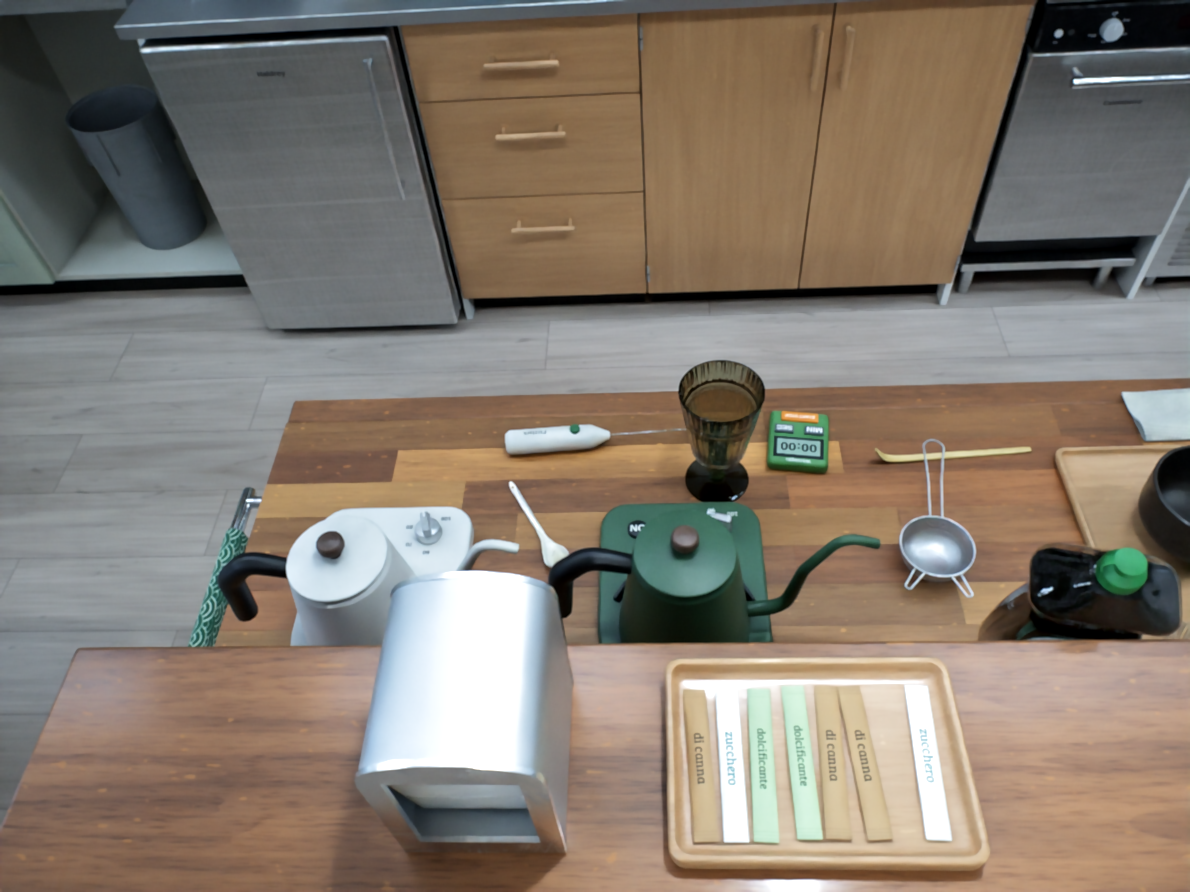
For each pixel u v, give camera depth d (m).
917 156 2.130
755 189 2.210
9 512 2.244
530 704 0.520
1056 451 1.042
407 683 0.524
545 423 1.119
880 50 1.939
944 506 1.004
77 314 2.711
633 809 0.619
